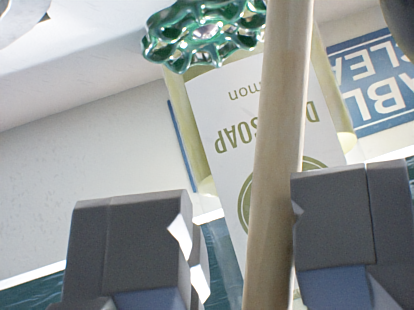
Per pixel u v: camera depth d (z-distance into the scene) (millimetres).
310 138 535
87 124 646
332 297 127
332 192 131
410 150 615
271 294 135
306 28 153
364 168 132
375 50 631
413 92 618
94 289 128
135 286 128
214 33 445
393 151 609
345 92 625
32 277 630
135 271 129
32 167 642
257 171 144
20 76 600
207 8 432
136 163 632
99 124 645
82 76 620
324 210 129
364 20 641
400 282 119
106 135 642
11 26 548
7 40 559
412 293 118
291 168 143
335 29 642
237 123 543
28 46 573
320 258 124
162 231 132
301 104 148
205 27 441
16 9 535
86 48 592
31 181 639
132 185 628
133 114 644
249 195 530
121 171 632
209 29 442
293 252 140
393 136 612
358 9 640
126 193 627
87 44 589
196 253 142
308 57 152
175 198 136
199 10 420
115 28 582
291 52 150
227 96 550
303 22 153
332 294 127
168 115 640
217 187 538
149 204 136
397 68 625
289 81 148
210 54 458
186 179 624
